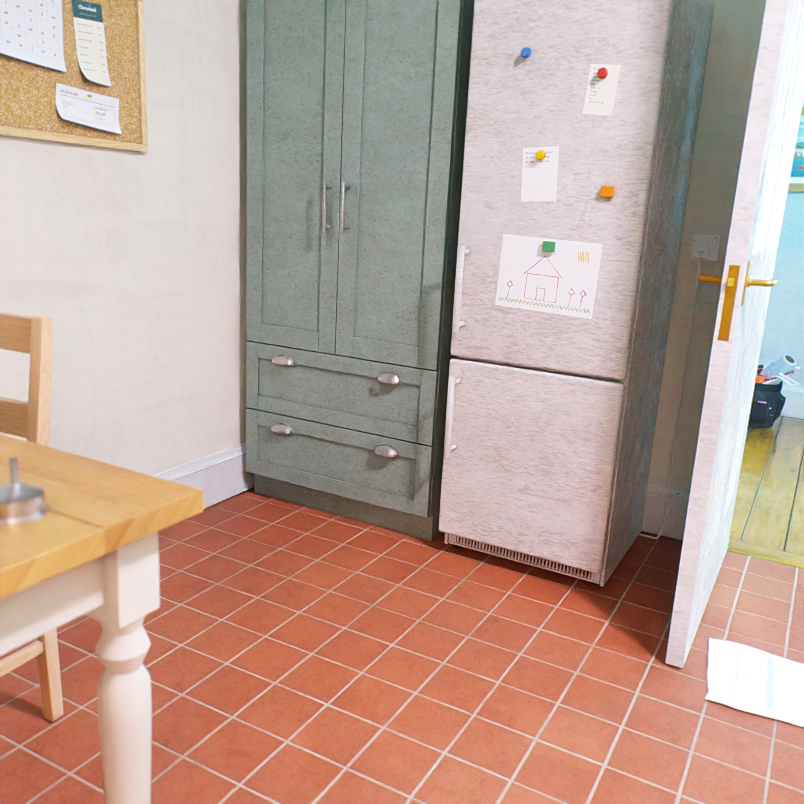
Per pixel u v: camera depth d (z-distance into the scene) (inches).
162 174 98.38
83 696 70.84
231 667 76.26
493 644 82.84
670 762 66.42
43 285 86.22
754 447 162.60
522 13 84.89
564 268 87.78
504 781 63.04
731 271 70.62
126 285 96.20
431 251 97.32
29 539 33.91
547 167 86.61
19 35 78.98
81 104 86.27
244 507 116.00
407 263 99.62
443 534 110.15
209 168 105.32
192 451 111.30
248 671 75.81
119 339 96.59
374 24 95.73
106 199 91.64
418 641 82.56
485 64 87.87
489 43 87.22
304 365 110.21
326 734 67.39
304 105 102.64
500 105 87.90
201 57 101.01
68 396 91.41
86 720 67.69
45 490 39.50
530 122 86.62
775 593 98.12
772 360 190.25
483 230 91.62
